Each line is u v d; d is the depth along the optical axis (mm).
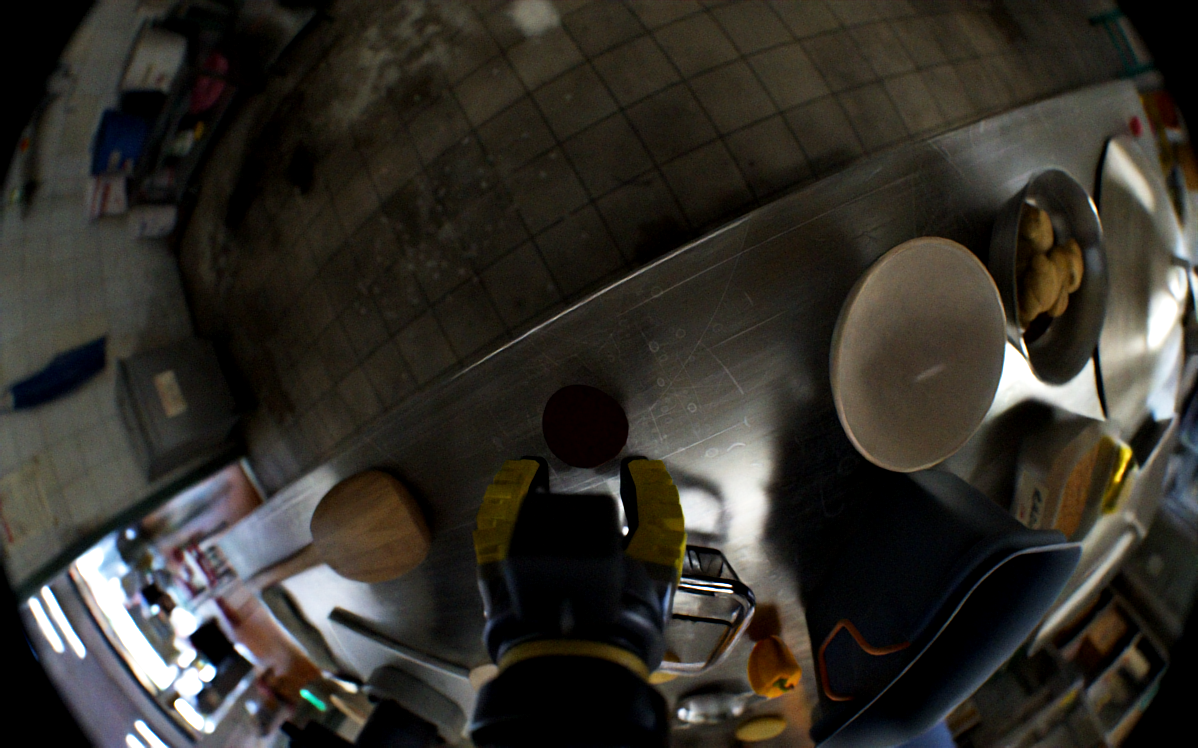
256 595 478
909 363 200
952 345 178
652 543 118
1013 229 128
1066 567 91
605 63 855
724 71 817
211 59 715
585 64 863
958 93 663
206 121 889
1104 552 198
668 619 103
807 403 228
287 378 1318
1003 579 137
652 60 836
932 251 148
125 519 676
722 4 744
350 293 1157
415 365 1188
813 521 250
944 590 117
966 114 679
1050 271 126
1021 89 555
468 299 1100
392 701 340
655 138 904
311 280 1170
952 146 161
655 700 61
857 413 194
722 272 215
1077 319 138
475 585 317
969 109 669
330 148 1019
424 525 281
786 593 271
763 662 253
